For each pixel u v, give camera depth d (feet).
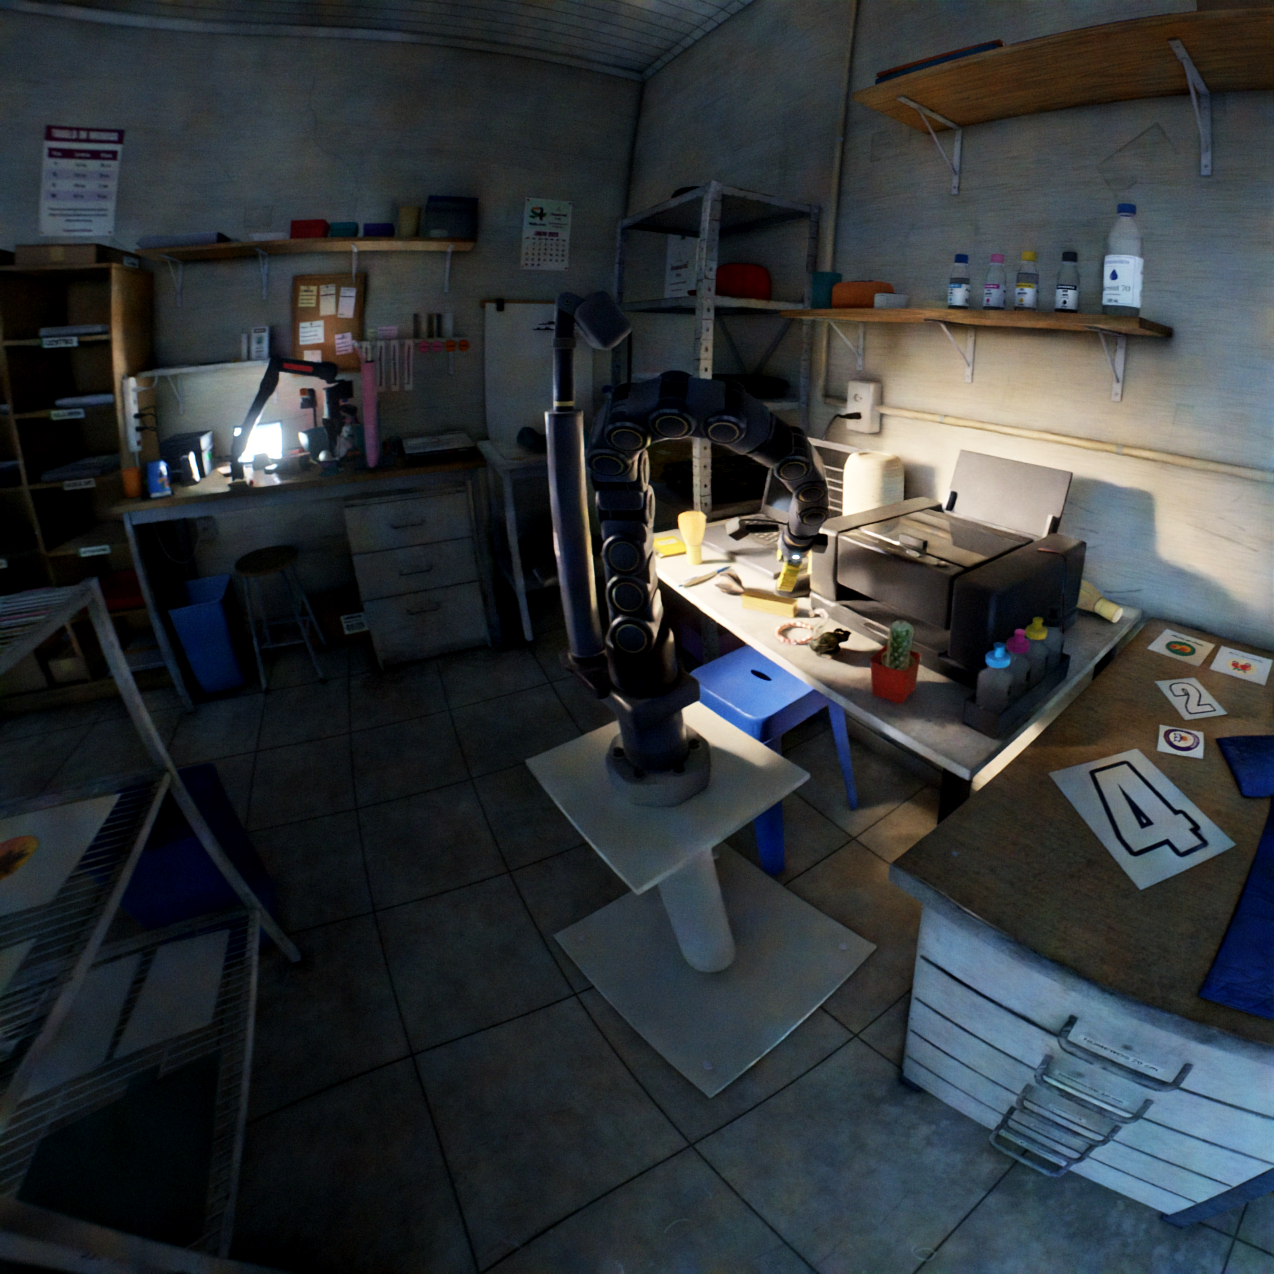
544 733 4.697
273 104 3.248
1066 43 2.603
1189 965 1.095
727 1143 1.388
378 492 4.825
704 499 4.666
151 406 2.575
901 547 2.832
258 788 2.194
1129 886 1.435
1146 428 3.418
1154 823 1.710
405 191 5.357
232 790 1.967
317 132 3.972
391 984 1.477
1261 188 2.782
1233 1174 0.719
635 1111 1.430
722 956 2.646
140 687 1.997
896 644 2.403
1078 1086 1.161
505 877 2.865
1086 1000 1.143
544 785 2.161
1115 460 3.571
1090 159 3.436
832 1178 1.275
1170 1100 0.933
